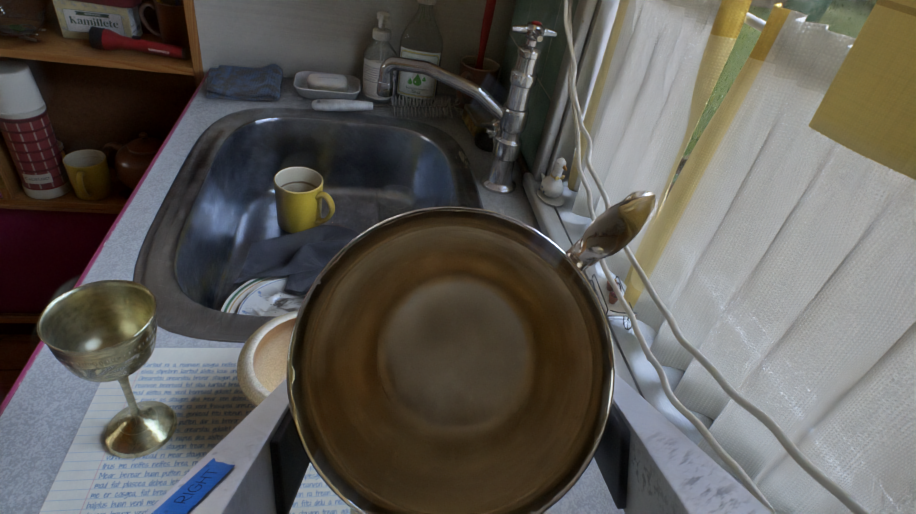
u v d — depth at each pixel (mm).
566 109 780
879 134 224
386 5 1014
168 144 808
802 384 406
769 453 442
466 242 154
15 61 1060
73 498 406
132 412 436
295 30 1020
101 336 406
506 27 1071
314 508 429
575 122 661
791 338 389
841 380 362
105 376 369
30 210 1201
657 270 574
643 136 638
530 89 766
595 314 124
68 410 460
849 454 371
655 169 594
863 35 222
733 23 468
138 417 440
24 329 1427
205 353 527
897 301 328
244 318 567
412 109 1002
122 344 356
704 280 498
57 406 461
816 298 364
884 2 213
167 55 1047
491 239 140
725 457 353
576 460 120
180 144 814
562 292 137
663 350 553
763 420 320
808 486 401
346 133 968
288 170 910
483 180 865
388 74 782
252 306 750
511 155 820
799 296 417
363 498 119
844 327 371
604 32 707
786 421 424
